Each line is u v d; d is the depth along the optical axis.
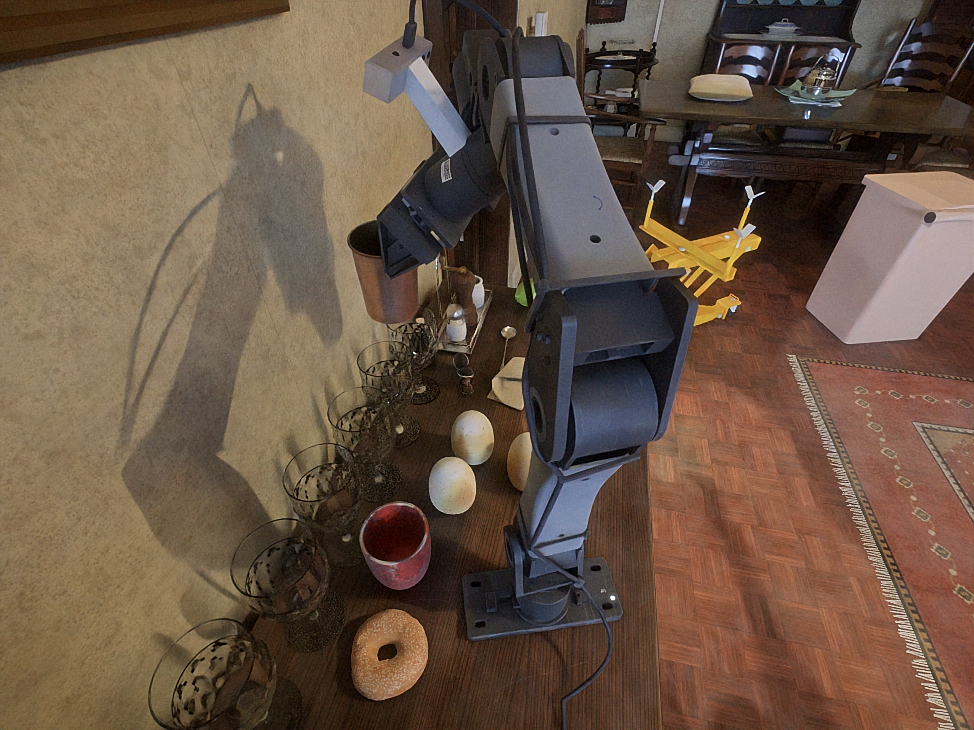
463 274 0.916
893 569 1.405
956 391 1.974
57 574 0.344
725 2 3.684
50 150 0.300
